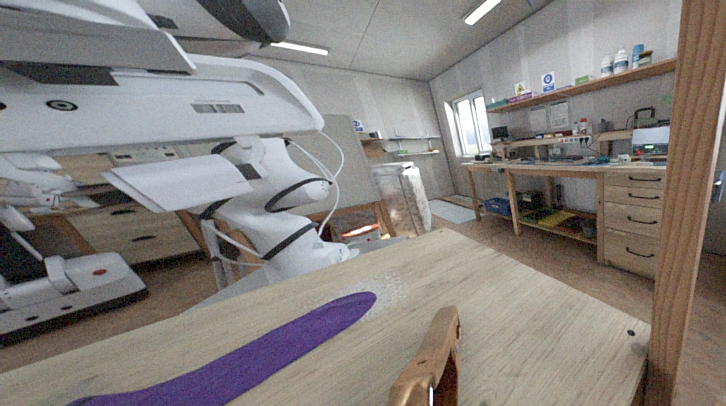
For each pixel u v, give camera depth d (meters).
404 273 0.324
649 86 1.422
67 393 0.181
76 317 1.222
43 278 1.311
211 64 0.157
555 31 1.742
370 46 2.178
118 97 0.136
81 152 0.141
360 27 1.846
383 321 0.234
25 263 1.280
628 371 0.166
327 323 0.234
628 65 1.467
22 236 1.573
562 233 1.614
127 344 0.228
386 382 0.171
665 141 1.147
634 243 1.207
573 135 1.738
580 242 1.773
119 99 0.136
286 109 0.191
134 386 0.182
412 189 1.838
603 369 0.169
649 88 1.425
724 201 1.340
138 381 0.186
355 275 0.329
